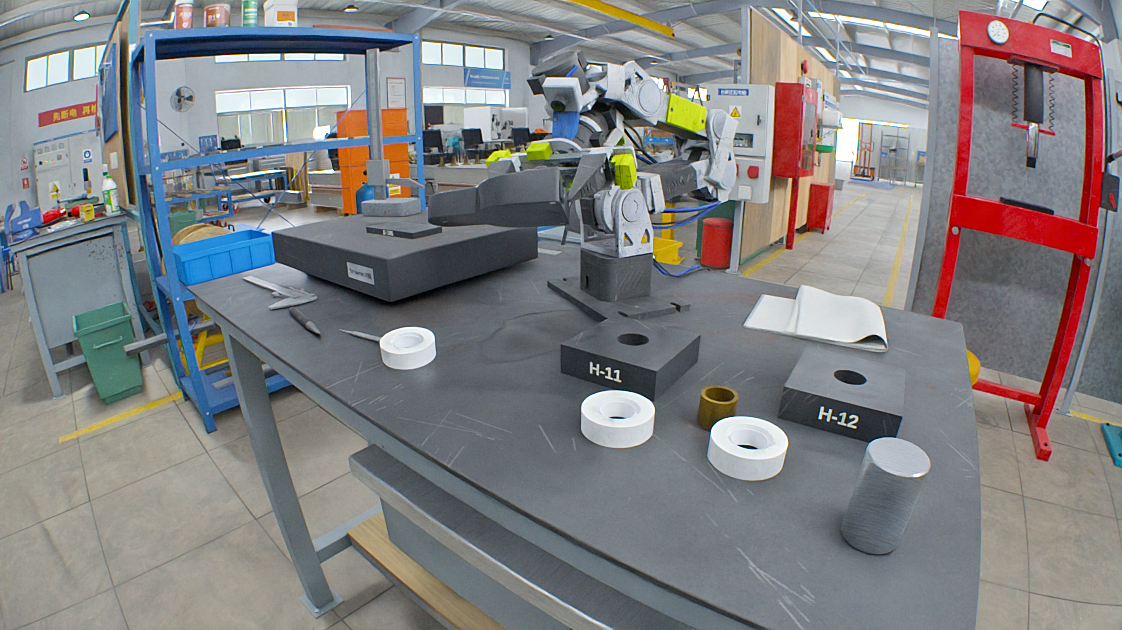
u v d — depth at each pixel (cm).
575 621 33.3
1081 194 142.0
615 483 33.6
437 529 41.9
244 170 1004.5
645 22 1265.2
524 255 84.9
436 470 38.6
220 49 177.5
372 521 111.7
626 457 36.4
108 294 208.1
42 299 177.8
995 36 126.4
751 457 32.7
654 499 31.9
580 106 52.9
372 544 104.6
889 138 1506.0
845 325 58.6
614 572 29.0
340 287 77.3
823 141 570.7
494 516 35.3
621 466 35.4
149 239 174.6
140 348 184.3
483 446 37.9
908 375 46.6
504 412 42.6
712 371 49.3
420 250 68.2
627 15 1195.1
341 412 47.5
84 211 184.3
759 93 315.9
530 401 44.3
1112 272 137.4
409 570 98.0
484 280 79.7
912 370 47.6
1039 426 151.2
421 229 77.0
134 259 337.2
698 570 25.9
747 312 65.2
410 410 42.7
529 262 90.1
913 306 208.8
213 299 72.6
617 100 57.9
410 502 44.1
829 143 606.2
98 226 192.0
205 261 168.1
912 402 41.4
